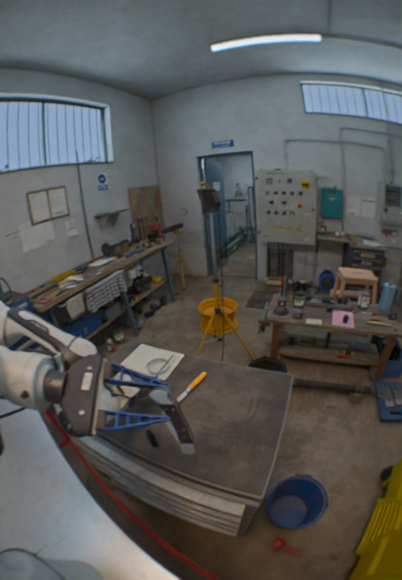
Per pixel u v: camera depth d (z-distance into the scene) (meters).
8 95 1.080
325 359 1.767
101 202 2.651
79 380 0.296
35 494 0.361
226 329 2.533
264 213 3.002
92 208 2.537
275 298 2.035
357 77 1.691
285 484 0.883
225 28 1.182
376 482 0.826
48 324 0.444
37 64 1.069
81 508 0.362
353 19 0.621
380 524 0.442
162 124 3.153
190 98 2.785
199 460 0.491
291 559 0.567
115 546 0.282
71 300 1.651
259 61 1.844
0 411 0.613
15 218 1.643
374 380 1.571
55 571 0.123
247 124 2.717
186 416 0.626
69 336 0.445
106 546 0.277
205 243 3.923
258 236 3.179
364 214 2.618
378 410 1.311
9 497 0.319
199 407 0.655
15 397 0.237
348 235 2.698
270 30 1.151
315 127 2.369
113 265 2.223
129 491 0.788
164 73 2.110
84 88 1.834
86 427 0.254
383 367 1.492
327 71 1.789
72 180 2.169
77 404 0.271
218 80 2.459
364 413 1.330
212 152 3.112
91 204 2.509
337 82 1.874
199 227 3.758
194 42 1.436
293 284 3.528
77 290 1.769
